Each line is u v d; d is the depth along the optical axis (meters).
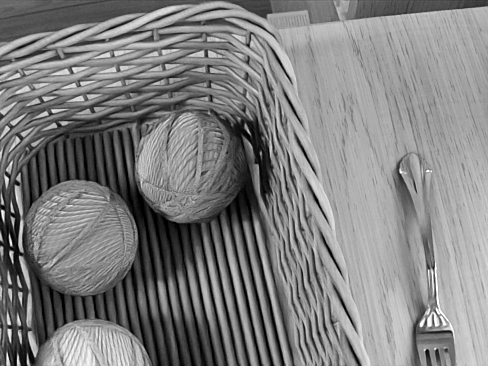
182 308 0.497
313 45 0.587
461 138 0.553
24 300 0.492
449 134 0.554
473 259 0.514
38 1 1.530
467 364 0.483
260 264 0.514
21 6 1.525
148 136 0.480
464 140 0.552
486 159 0.545
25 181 0.533
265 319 0.491
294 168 0.442
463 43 0.588
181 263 0.508
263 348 0.483
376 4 0.705
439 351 0.482
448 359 0.485
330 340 0.423
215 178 0.466
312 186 0.420
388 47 0.586
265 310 0.493
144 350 0.443
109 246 0.450
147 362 0.442
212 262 0.508
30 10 1.520
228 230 0.517
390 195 0.534
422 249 0.517
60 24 1.503
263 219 0.527
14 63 0.473
